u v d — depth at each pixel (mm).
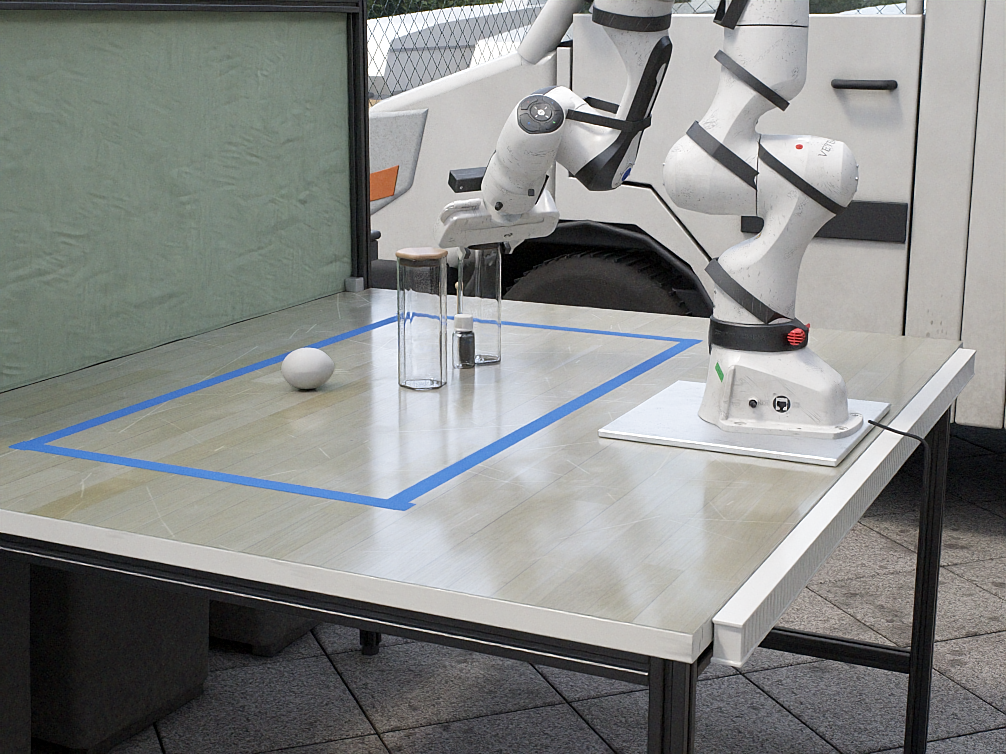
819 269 3974
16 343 2307
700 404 2190
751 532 1678
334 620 1587
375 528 1686
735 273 2038
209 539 1649
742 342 2047
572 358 2530
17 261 2290
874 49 3800
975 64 3703
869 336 2713
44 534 1727
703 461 1945
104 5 2355
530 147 2207
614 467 1918
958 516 4266
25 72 2265
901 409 2215
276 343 2638
